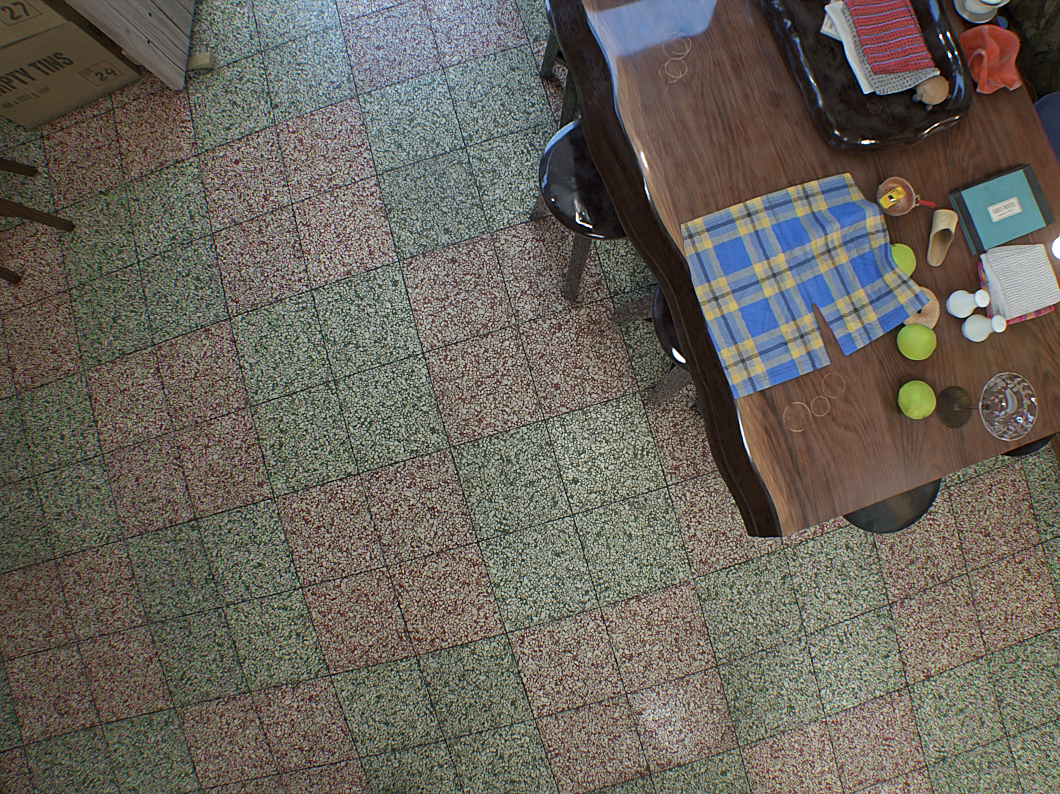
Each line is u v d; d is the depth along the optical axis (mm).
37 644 1848
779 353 1104
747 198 1123
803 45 1080
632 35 1143
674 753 1804
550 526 1849
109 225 1921
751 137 1129
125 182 1928
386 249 1900
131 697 1835
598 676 1822
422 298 1890
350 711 1825
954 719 1793
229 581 1852
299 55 1941
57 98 1864
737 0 1145
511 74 1925
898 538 1829
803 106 1131
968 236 1111
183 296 1903
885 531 1316
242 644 1841
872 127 1082
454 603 1840
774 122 1130
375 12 1945
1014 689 1795
